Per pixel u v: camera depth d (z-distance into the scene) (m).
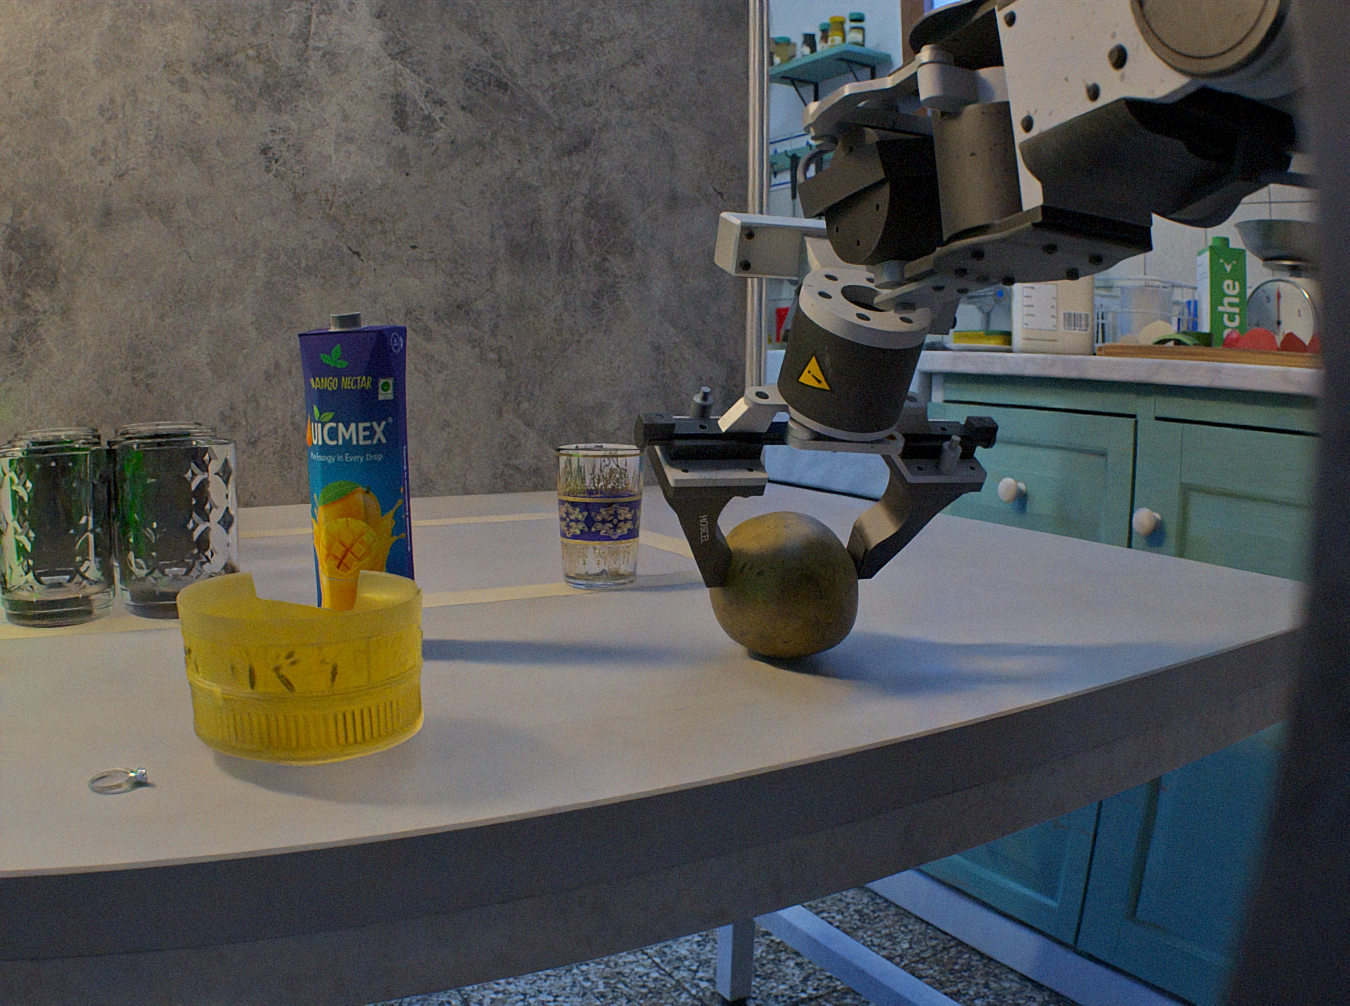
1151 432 1.260
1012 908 1.497
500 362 1.200
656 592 0.697
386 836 0.318
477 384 1.189
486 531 0.939
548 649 0.551
